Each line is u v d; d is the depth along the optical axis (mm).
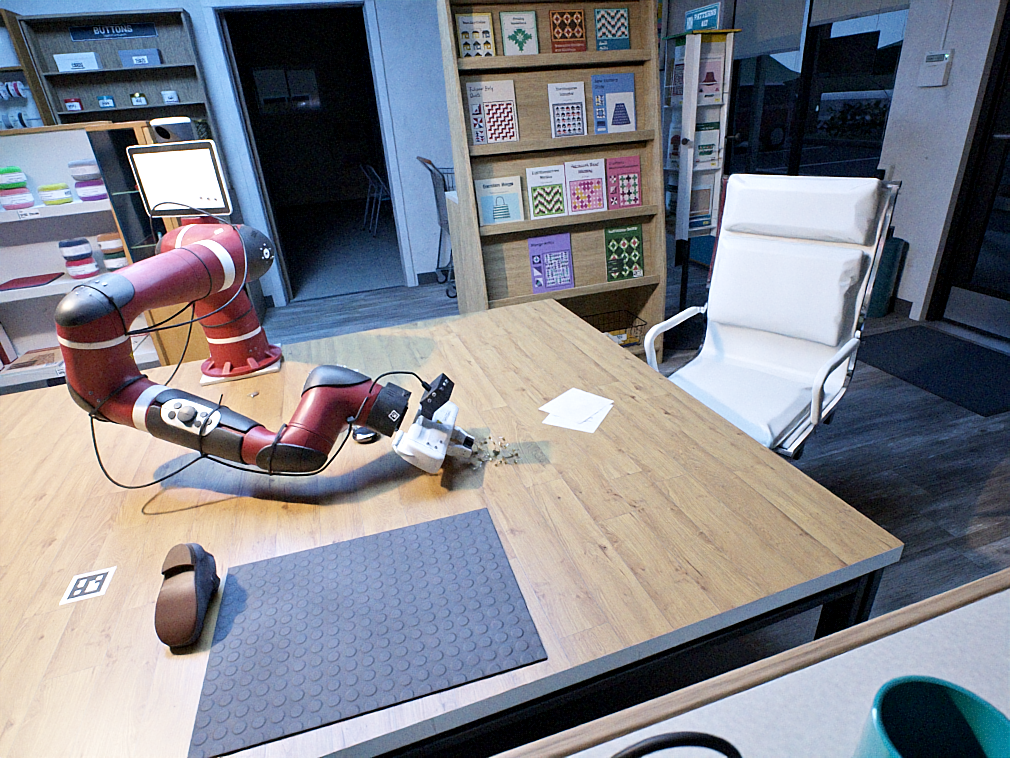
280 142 8945
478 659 666
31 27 3318
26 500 1031
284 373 1482
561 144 2562
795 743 367
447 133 4370
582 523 874
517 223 2598
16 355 2372
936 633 432
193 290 1084
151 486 1046
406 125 4261
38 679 680
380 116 4227
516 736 1062
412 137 4308
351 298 4587
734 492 915
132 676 677
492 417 1194
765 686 405
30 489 1064
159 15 3485
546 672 647
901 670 407
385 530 891
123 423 984
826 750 362
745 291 1771
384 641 698
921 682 311
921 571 1645
